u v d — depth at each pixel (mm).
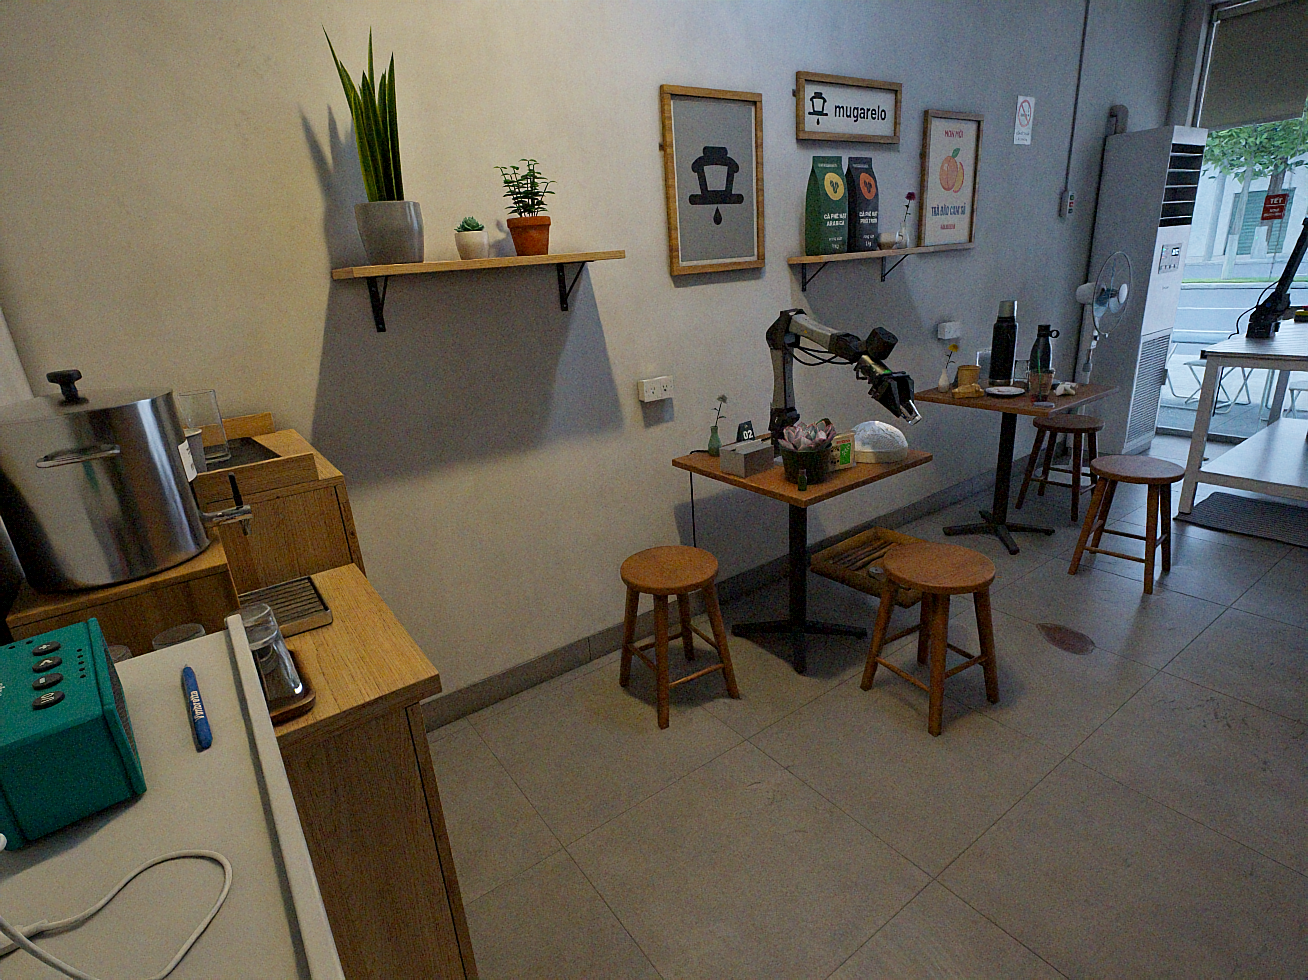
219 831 413
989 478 3745
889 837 1605
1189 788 1680
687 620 2282
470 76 1743
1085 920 1379
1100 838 1561
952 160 2928
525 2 1780
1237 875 1450
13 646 506
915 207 2873
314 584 1123
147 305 1471
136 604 853
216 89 1456
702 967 1344
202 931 349
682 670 2314
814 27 2347
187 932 349
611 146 2011
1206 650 2212
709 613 2074
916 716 2006
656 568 2045
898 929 1389
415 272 1566
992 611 2534
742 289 2426
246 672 559
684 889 1512
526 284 1956
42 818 411
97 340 1436
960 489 3594
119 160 1392
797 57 2334
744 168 2298
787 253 2512
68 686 449
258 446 1437
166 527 880
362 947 919
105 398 838
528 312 1979
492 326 1926
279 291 1607
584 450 2196
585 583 2319
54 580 832
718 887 1511
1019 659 2237
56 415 779
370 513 1847
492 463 2021
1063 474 3787
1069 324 3888
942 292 3119
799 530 2302
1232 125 3830
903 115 2703
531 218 1746
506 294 1928
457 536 2009
